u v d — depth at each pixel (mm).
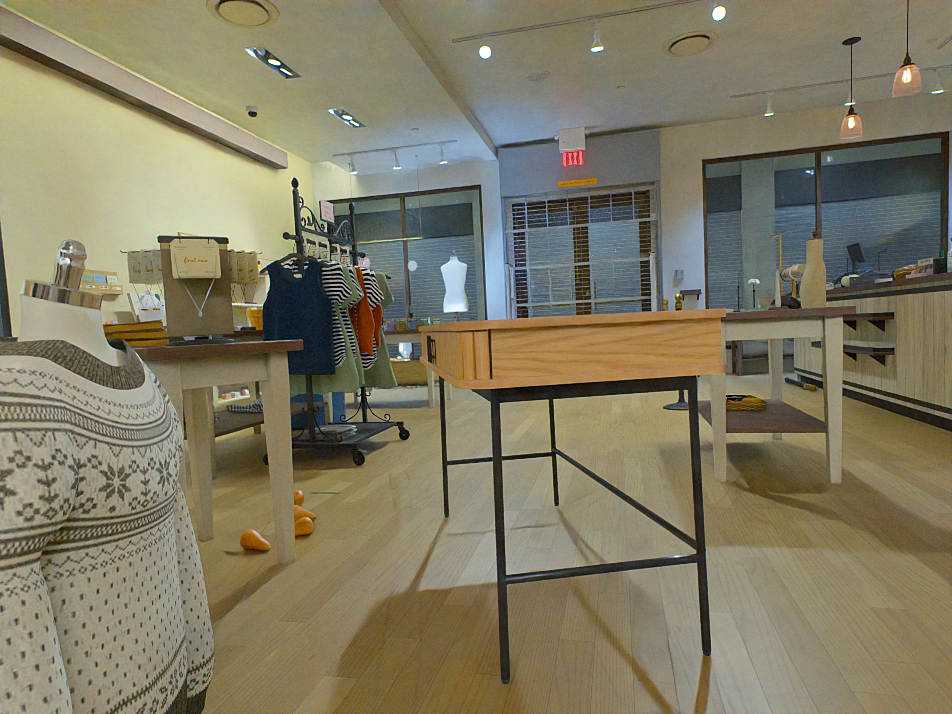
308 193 8863
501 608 1262
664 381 1301
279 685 1316
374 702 1237
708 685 1240
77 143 5112
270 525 2427
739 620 1495
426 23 4877
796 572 1754
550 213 8082
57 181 4916
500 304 8480
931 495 2409
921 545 1916
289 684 1318
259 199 7640
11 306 4511
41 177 4785
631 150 7763
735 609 1550
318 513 2554
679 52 5602
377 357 4018
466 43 5248
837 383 2591
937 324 3585
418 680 1305
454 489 2820
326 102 6021
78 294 803
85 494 717
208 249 1692
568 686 1257
